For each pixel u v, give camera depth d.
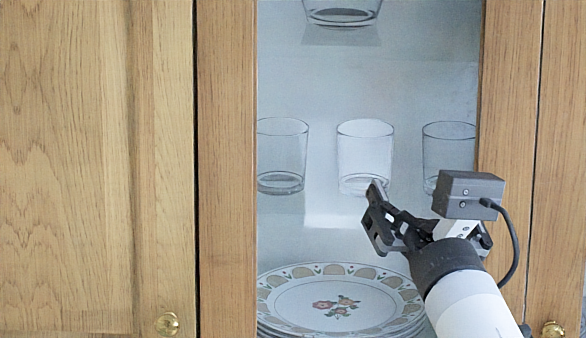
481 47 2.113
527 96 2.129
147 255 2.228
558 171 2.162
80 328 2.280
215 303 2.249
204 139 2.168
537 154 2.155
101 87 2.150
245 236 2.213
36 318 2.274
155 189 2.195
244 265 2.227
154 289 2.245
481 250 1.863
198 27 2.116
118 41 2.133
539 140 2.149
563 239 2.195
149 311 2.257
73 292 2.254
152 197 2.199
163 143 2.172
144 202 2.202
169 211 2.205
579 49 2.104
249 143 2.167
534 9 2.089
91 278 2.245
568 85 2.121
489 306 1.732
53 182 2.199
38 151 2.185
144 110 2.157
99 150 2.181
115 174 2.195
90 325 2.276
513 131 2.146
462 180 1.763
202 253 2.224
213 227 2.210
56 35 2.129
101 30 2.125
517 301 2.229
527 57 2.111
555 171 2.162
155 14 2.112
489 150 2.156
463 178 1.764
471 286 1.751
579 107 2.131
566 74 2.116
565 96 2.126
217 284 2.239
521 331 1.736
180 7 2.108
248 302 2.246
